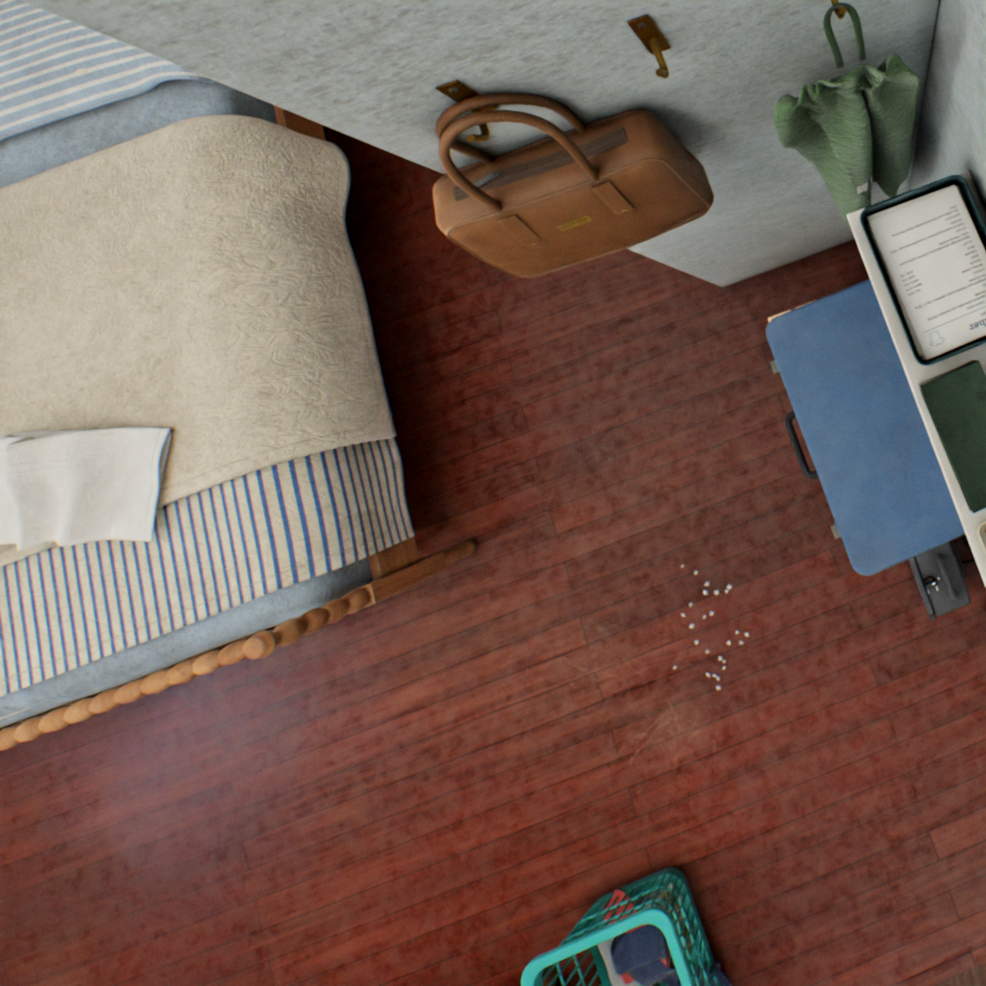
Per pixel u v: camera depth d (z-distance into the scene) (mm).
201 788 1875
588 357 2124
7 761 1878
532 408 2092
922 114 1220
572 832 1871
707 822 1881
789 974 1812
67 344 1522
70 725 1900
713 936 1827
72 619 1433
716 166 1093
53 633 1426
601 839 1869
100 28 420
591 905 1837
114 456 1445
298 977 1790
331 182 1834
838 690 1951
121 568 1455
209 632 1460
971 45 768
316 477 1553
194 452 1477
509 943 1816
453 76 613
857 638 1978
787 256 2062
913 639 1980
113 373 1510
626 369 2118
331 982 1789
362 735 1910
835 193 1168
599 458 2066
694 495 2049
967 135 944
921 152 1385
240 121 1703
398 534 1713
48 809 1856
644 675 1952
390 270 2169
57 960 1783
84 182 1595
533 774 1898
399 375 2106
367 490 1662
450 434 2074
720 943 1824
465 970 1801
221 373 1507
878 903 1848
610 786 1895
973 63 786
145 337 1527
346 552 1550
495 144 761
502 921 1826
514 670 1950
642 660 1960
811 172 1317
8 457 1364
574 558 2010
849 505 1394
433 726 1918
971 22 736
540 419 2086
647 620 1981
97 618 1434
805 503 2049
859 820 1887
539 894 1840
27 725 1308
